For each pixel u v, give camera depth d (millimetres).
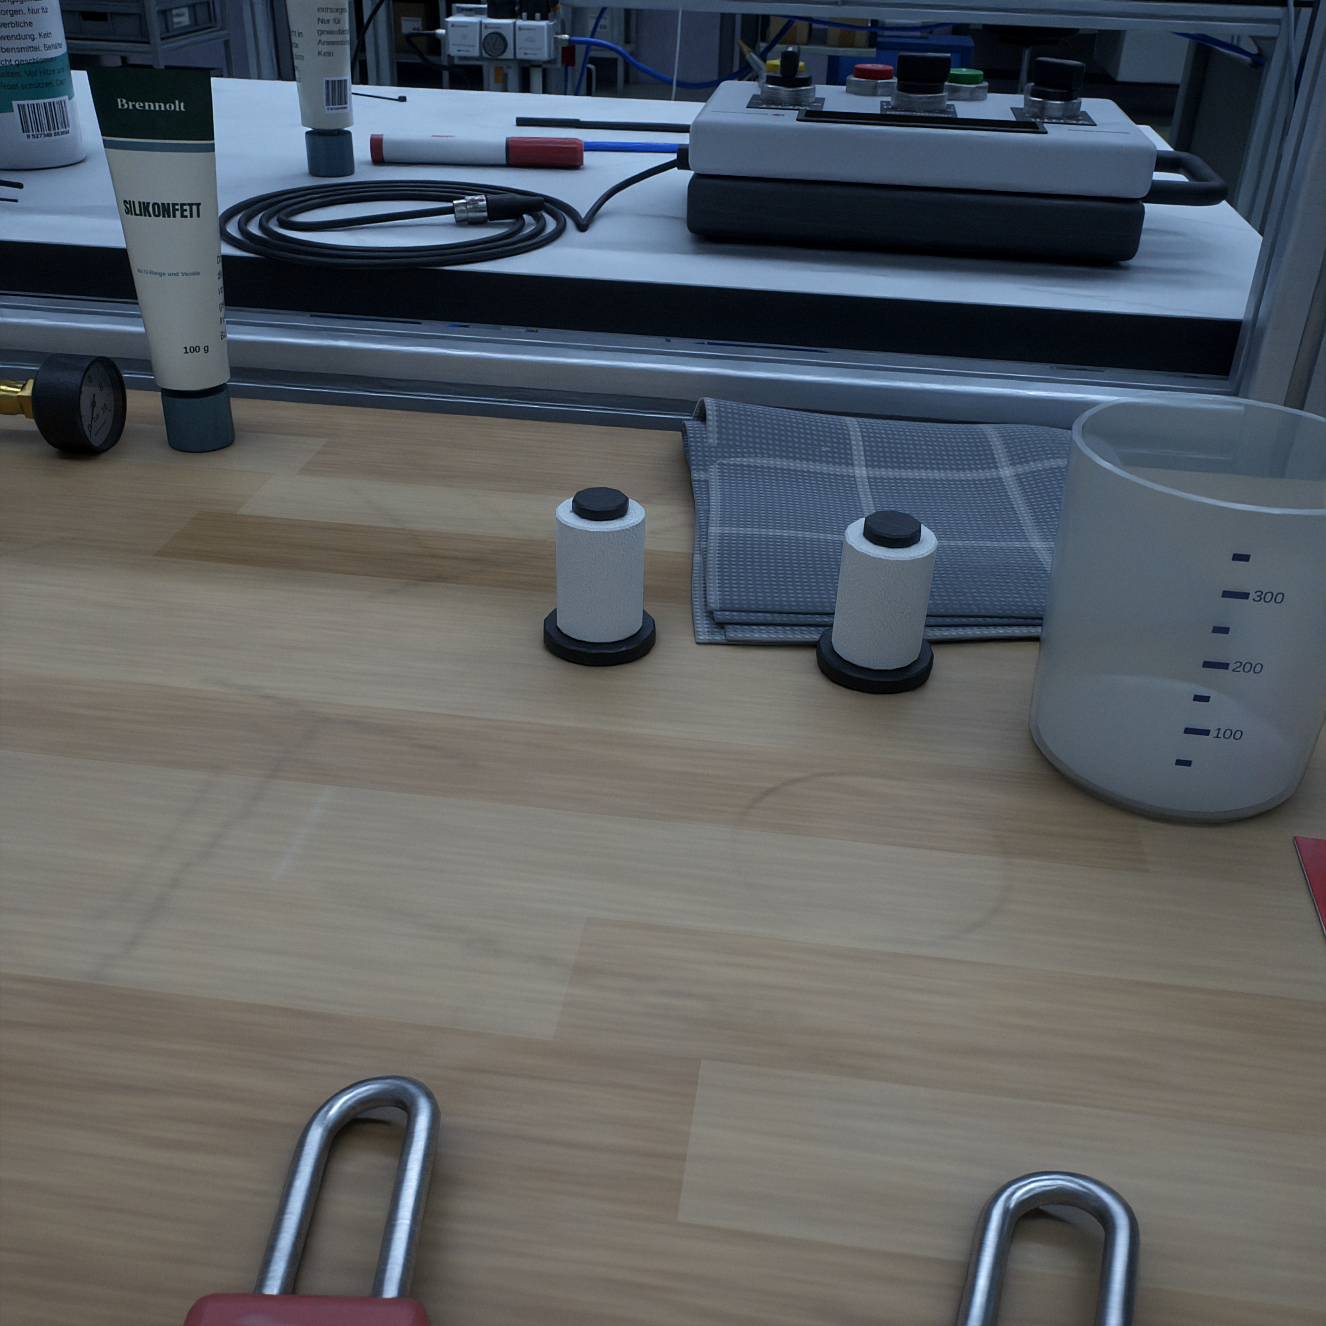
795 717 420
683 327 668
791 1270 255
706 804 380
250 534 521
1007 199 690
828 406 636
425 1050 300
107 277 697
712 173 705
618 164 904
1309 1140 285
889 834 371
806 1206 268
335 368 661
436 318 684
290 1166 268
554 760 397
